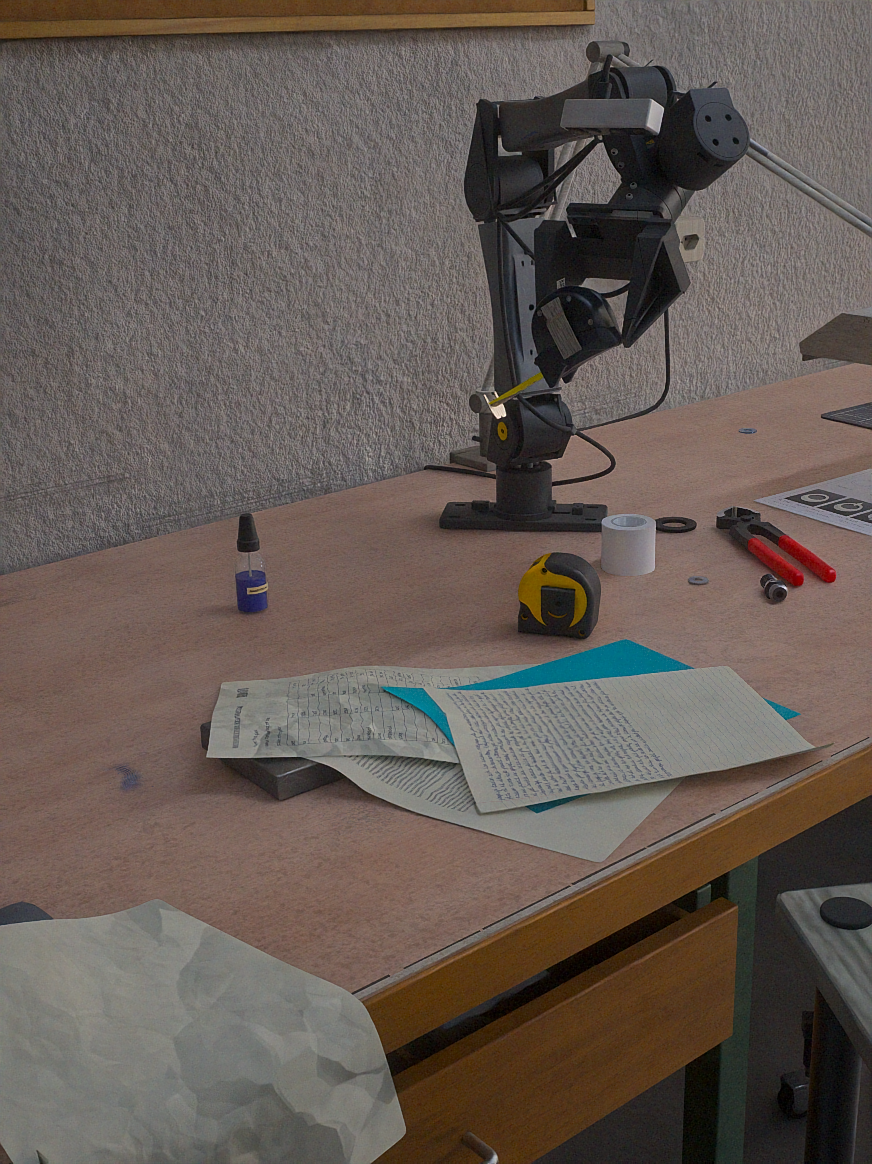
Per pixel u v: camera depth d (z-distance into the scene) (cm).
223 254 180.4
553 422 168.7
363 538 174.1
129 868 106.1
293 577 162.2
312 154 185.0
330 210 188.6
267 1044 87.0
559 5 202.8
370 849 107.8
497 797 114.1
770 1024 211.7
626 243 139.4
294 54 180.0
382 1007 91.6
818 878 247.6
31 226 164.2
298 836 109.8
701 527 174.9
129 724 128.4
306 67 181.5
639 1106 196.3
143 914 99.9
